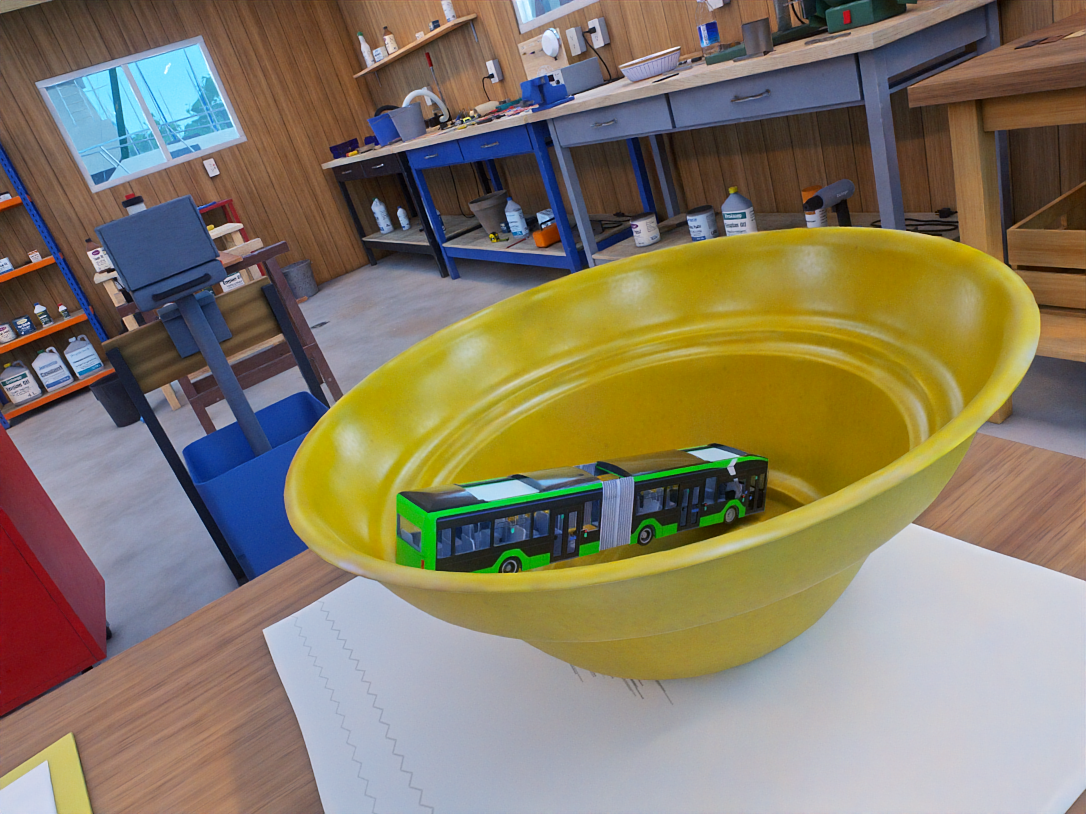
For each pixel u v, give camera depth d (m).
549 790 0.302
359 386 0.414
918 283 0.356
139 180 5.585
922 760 0.265
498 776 0.316
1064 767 0.247
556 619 0.233
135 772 0.388
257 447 1.999
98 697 0.460
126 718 0.432
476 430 0.446
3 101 5.077
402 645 0.414
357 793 0.330
